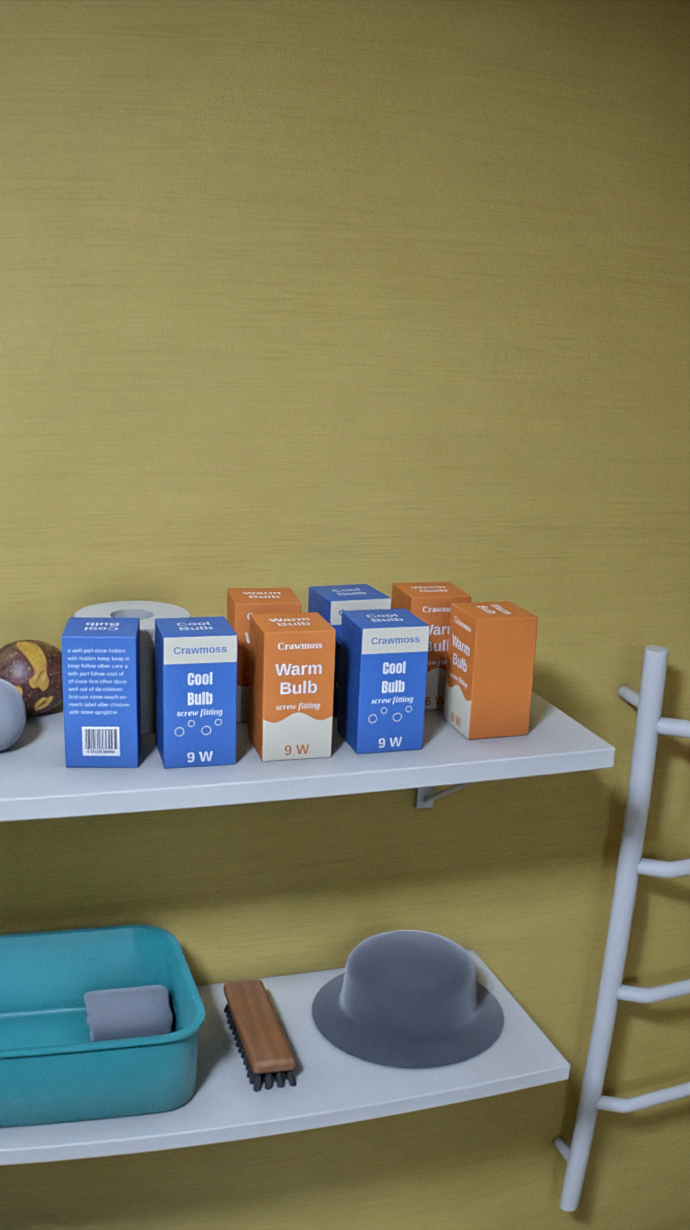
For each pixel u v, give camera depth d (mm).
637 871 1355
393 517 1218
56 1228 1321
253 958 1303
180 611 1093
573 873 1418
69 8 971
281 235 1102
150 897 1242
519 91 1136
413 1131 1452
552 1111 1524
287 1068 1105
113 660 943
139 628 993
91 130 1015
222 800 953
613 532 1309
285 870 1286
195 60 1026
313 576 1207
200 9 1012
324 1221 1451
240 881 1272
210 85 1038
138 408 1104
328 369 1154
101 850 1210
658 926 1490
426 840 1335
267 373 1135
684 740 1420
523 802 1364
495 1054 1179
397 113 1103
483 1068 1154
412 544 1233
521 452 1246
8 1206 1290
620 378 1261
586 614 1325
